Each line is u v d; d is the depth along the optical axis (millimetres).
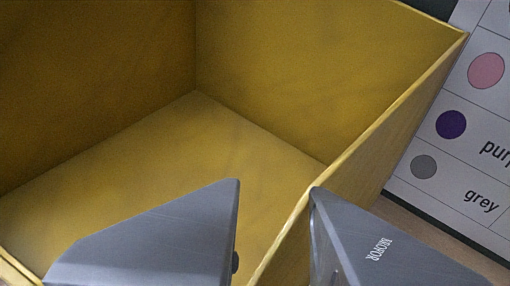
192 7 284
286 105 295
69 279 52
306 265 191
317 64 258
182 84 323
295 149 316
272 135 322
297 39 255
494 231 268
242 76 302
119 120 289
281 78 282
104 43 242
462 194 264
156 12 260
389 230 81
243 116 329
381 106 251
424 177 273
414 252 72
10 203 243
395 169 283
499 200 252
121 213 252
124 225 69
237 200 91
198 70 325
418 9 212
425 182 275
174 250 62
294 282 191
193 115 320
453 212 277
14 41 199
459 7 199
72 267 54
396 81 235
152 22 262
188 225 72
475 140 236
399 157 263
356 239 75
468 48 208
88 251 59
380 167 209
